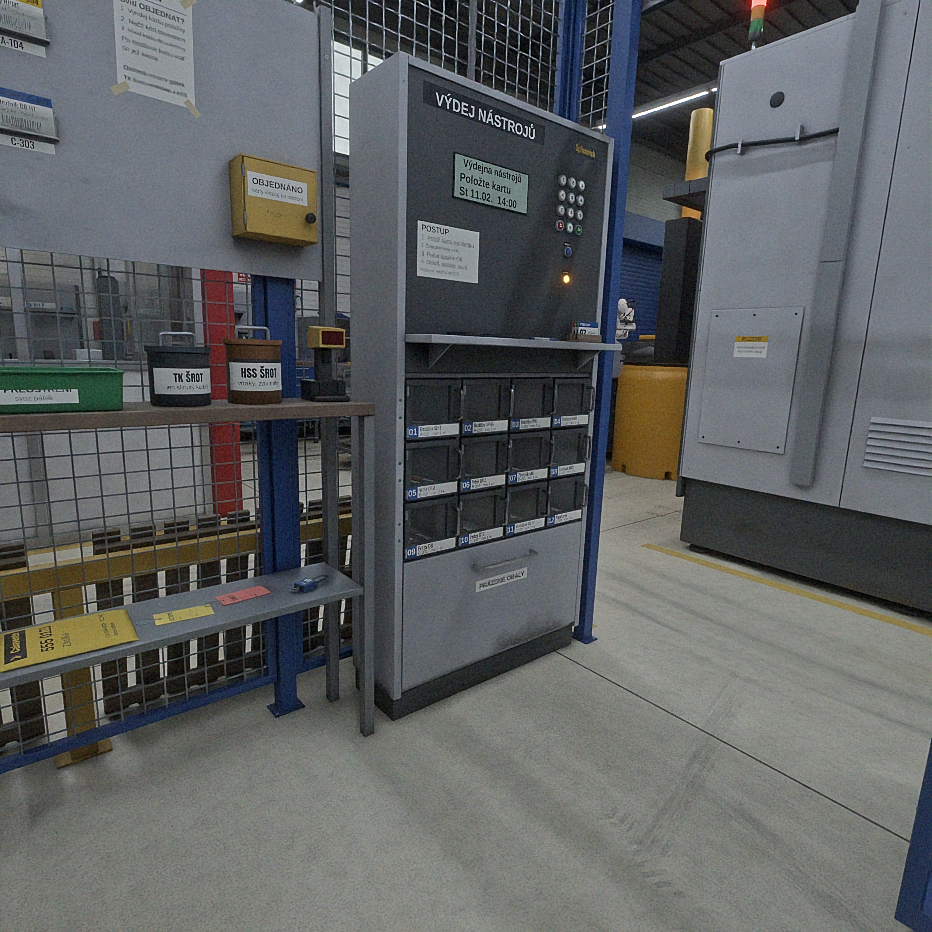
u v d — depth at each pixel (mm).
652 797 1434
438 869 1216
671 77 8849
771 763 1569
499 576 1844
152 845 1252
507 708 1775
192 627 1290
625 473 5401
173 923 1085
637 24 1824
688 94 6445
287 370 1550
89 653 1169
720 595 2680
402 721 1697
